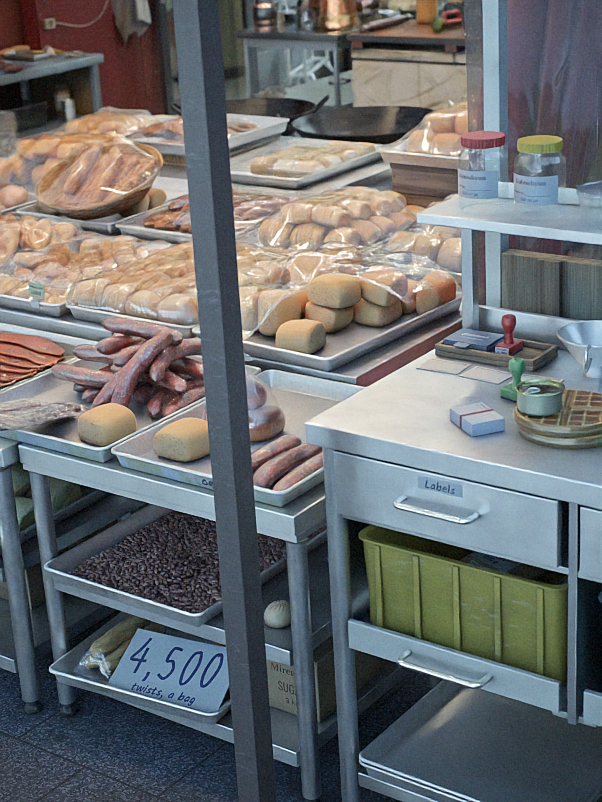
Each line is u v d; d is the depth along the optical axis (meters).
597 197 2.753
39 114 7.709
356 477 2.589
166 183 5.021
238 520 2.516
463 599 2.600
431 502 2.510
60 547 3.399
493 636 2.590
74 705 3.363
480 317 2.978
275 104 6.519
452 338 2.891
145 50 8.948
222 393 2.441
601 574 2.357
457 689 3.080
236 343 2.430
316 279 3.491
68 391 3.401
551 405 2.470
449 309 3.604
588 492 2.318
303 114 6.138
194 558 3.201
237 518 2.514
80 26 8.237
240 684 2.640
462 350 2.859
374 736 3.215
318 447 2.950
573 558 2.398
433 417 2.600
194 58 2.253
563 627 2.508
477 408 2.566
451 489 2.476
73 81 7.951
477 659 2.581
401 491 2.540
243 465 2.501
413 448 2.491
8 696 3.446
